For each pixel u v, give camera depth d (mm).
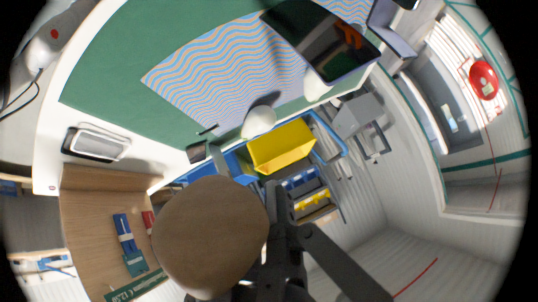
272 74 307
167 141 360
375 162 1816
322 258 55
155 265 398
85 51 63
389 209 2076
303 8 126
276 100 423
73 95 92
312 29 126
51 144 99
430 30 711
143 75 164
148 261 381
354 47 108
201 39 162
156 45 133
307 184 2604
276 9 143
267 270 61
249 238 65
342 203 2445
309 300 51
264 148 717
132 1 56
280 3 139
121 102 176
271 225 84
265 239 74
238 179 1131
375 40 257
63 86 67
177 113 290
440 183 910
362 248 2131
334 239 2374
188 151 441
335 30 114
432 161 958
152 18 94
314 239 63
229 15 142
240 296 62
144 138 298
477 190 744
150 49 133
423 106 1894
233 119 423
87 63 78
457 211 627
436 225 946
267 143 718
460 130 1190
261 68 277
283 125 720
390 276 1117
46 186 127
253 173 989
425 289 548
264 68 280
